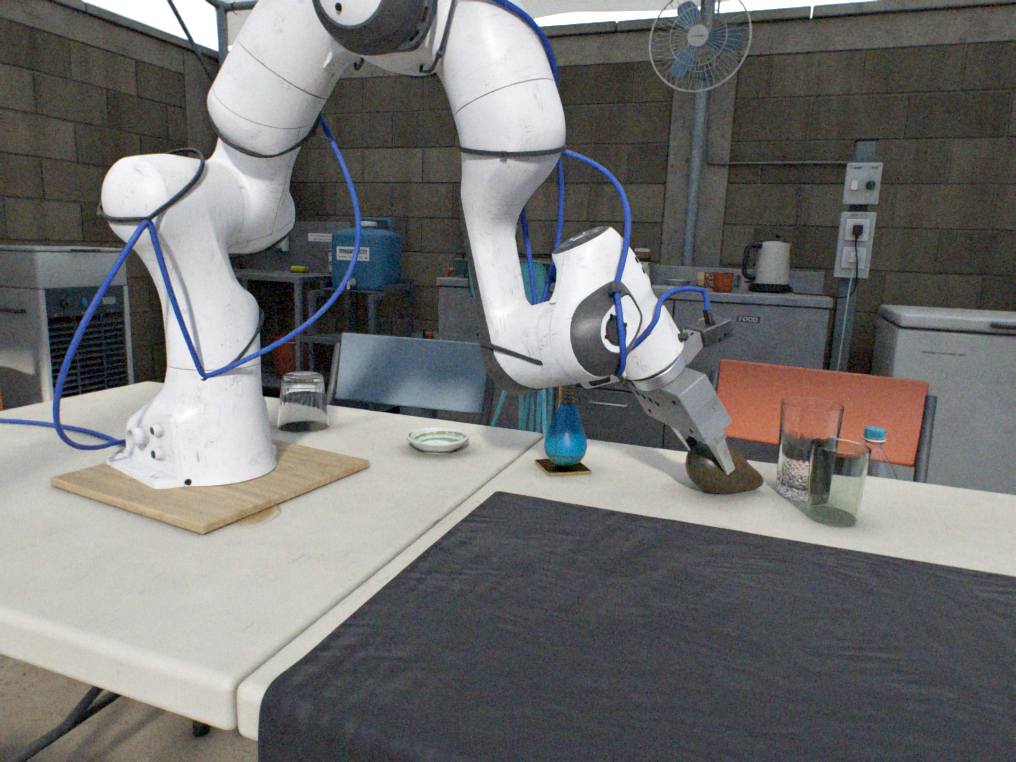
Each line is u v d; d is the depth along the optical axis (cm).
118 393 136.4
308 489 86.5
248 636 55.0
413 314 395.0
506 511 82.5
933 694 50.6
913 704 49.4
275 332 440.8
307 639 54.9
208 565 66.6
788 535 78.7
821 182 331.9
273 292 405.7
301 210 437.0
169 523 75.5
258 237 87.4
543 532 76.9
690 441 92.6
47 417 117.1
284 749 47.4
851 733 46.1
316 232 412.7
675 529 78.9
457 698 48.2
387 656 52.8
